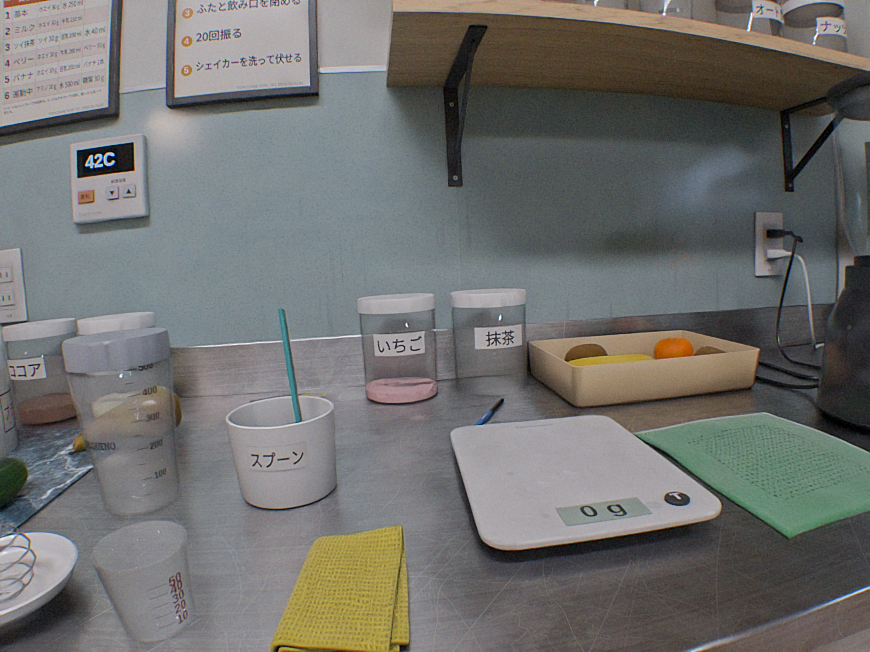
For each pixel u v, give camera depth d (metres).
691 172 0.794
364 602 0.240
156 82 0.665
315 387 0.748
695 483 0.333
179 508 0.369
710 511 0.292
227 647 0.218
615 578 0.264
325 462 0.387
